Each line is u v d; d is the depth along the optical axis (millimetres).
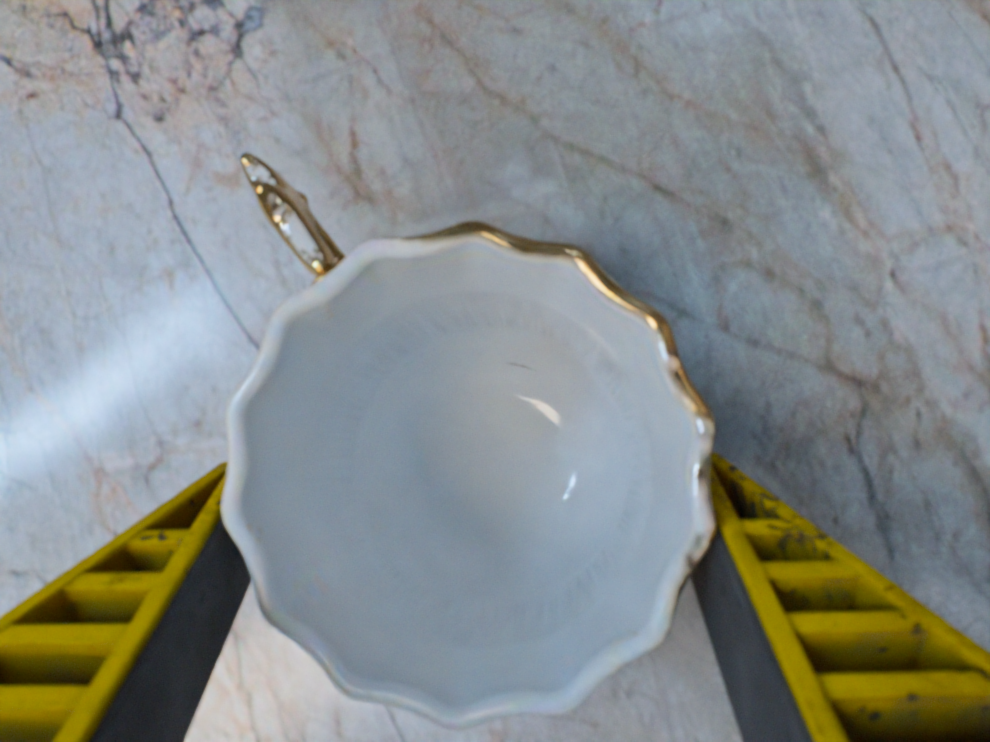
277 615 93
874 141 170
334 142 177
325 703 164
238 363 173
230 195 177
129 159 179
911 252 167
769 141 172
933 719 70
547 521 153
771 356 167
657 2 176
